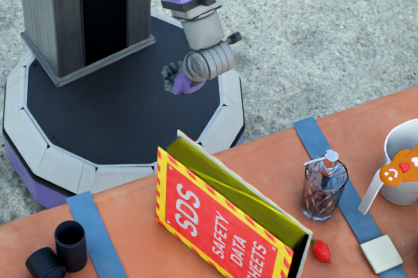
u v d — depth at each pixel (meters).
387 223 2.129
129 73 2.660
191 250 2.070
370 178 2.187
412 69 3.046
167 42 2.724
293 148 2.215
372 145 2.234
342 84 2.999
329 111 2.942
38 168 2.543
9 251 2.041
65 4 2.417
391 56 3.070
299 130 2.237
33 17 2.570
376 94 2.986
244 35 3.083
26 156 2.568
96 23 2.536
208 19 2.032
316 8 3.160
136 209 2.112
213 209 1.888
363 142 2.236
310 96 2.968
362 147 2.229
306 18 3.135
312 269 2.059
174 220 2.036
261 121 2.909
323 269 2.061
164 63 2.684
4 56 2.991
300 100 2.958
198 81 2.169
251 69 3.011
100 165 2.499
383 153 2.094
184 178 1.891
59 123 2.561
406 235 2.115
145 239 2.076
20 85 2.628
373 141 2.240
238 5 3.149
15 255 2.037
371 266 2.061
